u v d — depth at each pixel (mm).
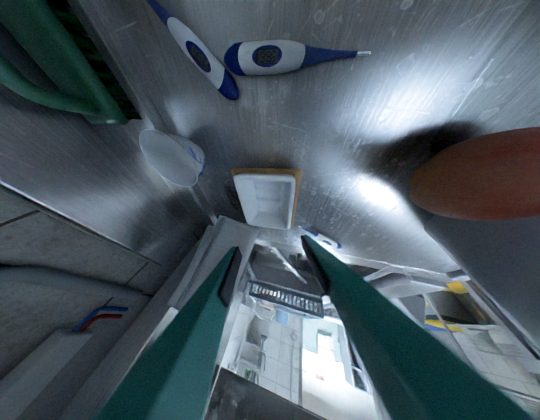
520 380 1003
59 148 144
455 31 75
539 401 733
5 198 129
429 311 1395
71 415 152
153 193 254
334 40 89
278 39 90
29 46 107
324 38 89
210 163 202
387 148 127
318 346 3445
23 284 145
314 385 2988
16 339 145
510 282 103
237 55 98
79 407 157
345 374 3041
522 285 97
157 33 109
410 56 85
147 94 146
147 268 285
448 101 95
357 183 162
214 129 159
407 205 166
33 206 140
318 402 2804
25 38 103
